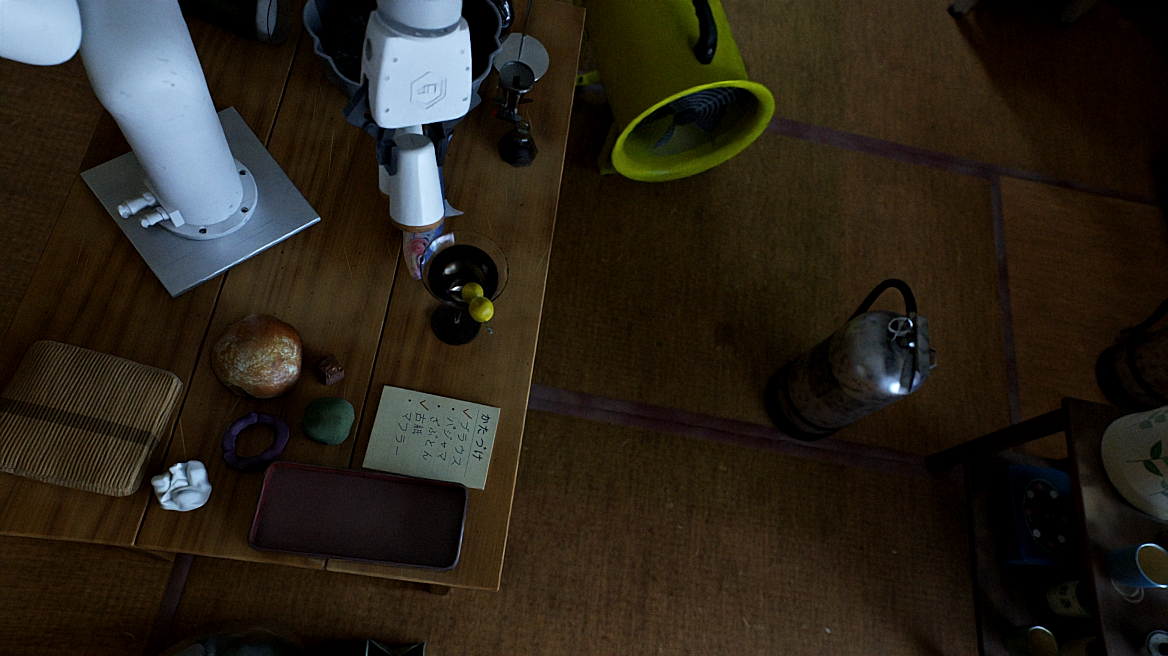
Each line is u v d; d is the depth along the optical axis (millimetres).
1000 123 2388
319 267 1074
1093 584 1405
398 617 1588
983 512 1755
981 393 2041
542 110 1236
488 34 1198
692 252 2024
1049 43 2547
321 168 1126
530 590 1654
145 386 940
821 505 1848
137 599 1514
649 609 1688
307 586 1576
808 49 2344
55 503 916
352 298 1067
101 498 926
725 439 1857
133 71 778
